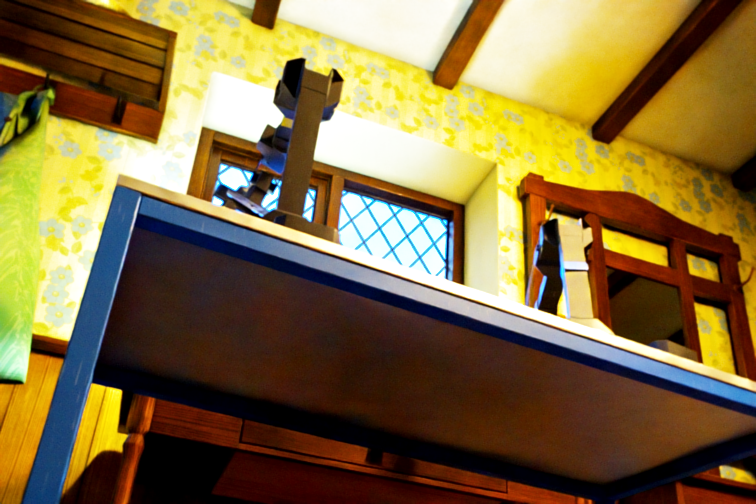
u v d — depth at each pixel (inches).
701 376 38.20
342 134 96.40
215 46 90.57
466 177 101.80
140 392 43.98
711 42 94.34
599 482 54.73
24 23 75.13
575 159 104.35
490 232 95.72
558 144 104.48
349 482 58.32
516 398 42.74
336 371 41.49
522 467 52.95
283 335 38.17
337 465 55.32
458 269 101.43
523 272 91.94
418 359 39.35
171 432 52.16
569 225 55.06
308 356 40.10
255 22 94.11
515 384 41.10
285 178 42.00
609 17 92.34
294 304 35.28
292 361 40.81
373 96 96.11
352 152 99.24
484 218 98.75
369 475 56.33
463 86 102.89
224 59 90.18
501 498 58.85
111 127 79.58
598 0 90.38
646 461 50.08
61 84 79.65
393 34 97.18
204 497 67.16
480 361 38.97
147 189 28.80
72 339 25.20
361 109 94.40
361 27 96.62
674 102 103.41
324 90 43.81
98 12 73.21
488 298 34.05
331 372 41.66
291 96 45.50
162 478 63.72
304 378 42.67
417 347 38.15
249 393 45.26
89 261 73.09
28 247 66.39
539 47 97.13
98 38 76.05
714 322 99.80
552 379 40.17
